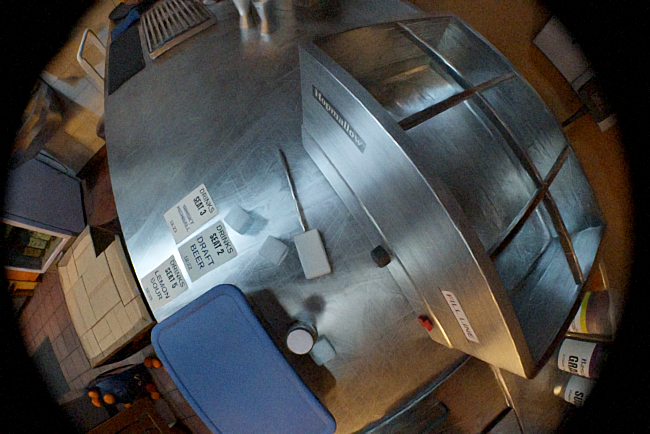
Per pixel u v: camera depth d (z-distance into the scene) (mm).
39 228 720
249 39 413
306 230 330
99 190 1280
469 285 142
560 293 144
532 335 138
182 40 417
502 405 261
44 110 533
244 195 338
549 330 124
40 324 1020
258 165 348
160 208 333
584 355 187
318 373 291
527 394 269
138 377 931
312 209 335
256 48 405
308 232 315
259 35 416
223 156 351
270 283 315
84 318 678
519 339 113
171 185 341
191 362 224
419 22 182
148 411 800
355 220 333
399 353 297
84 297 699
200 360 225
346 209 336
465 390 273
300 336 209
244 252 322
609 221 161
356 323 306
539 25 129
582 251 151
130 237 323
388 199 195
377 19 168
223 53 404
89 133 1065
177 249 320
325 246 326
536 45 149
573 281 137
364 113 148
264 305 309
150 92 385
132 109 377
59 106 689
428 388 284
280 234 328
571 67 123
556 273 171
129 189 339
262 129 360
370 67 231
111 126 370
